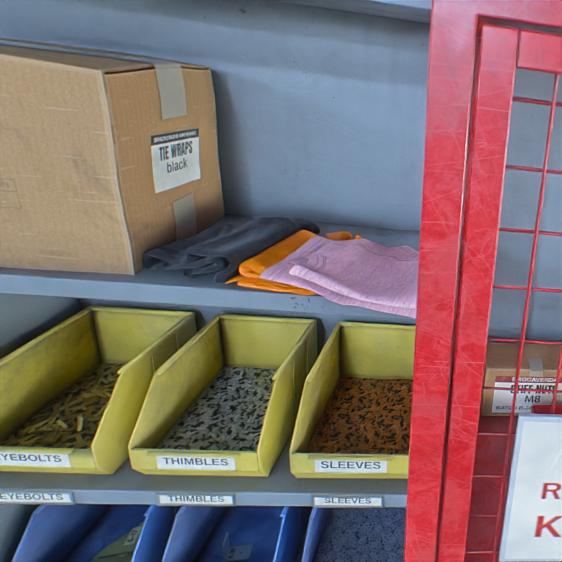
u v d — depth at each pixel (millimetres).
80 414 687
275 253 583
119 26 650
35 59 461
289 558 776
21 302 668
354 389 810
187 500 623
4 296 643
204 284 540
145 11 647
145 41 659
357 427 737
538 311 858
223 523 838
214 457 615
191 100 618
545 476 461
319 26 674
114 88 491
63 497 603
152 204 561
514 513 473
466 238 370
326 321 824
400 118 725
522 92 731
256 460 624
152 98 545
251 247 562
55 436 644
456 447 435
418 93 716
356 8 583
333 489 651
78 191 502
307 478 662
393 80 707
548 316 864
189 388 716
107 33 651
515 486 462
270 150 722
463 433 431
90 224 516
